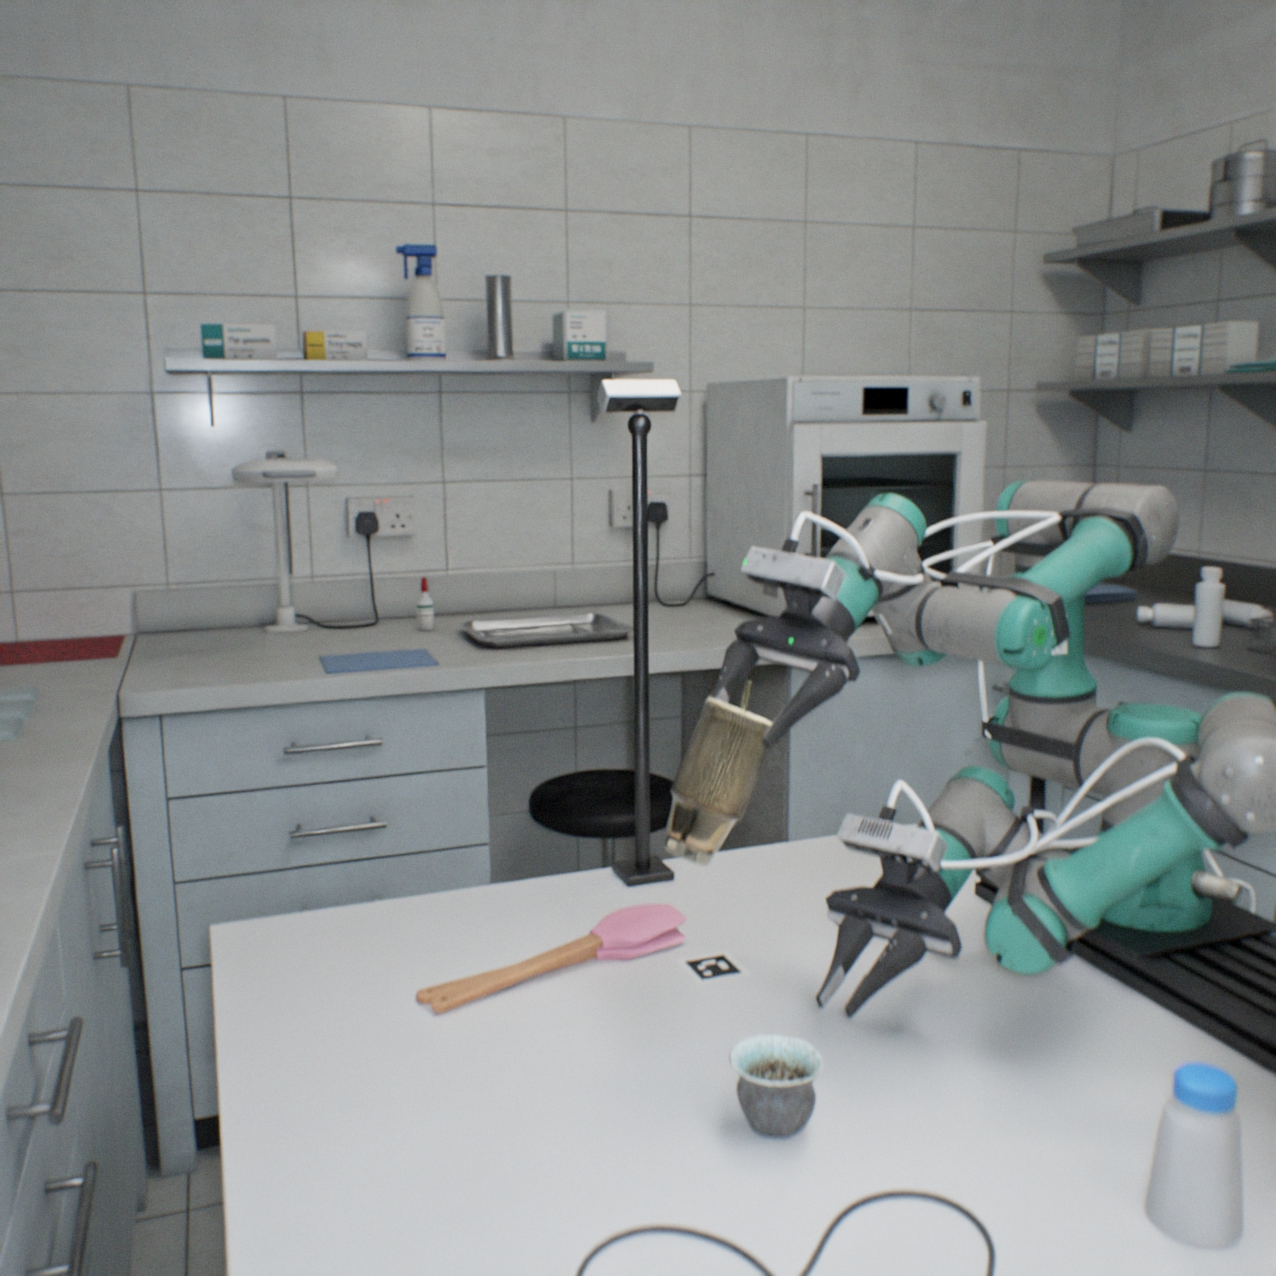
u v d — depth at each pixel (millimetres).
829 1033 1084
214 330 2368
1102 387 2894
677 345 2842
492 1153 912
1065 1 3020
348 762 2146
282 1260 799
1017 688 1285
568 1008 1135
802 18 2806
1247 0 2713
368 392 2633
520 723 2875
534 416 2760
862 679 2463
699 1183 874
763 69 2797
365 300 2597
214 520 2573
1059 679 1262
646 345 2818
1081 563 1114
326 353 2448
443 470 2715
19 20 2305
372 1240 817
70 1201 1278
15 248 2367
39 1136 1126
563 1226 829
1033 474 3227
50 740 1700
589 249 2736
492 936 1294
